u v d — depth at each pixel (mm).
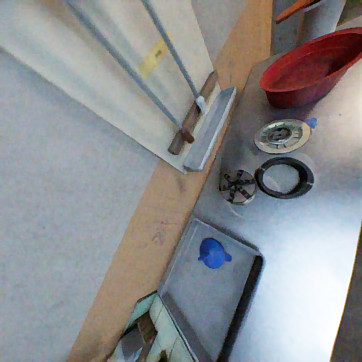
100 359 302
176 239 459
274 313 218
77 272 207
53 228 167
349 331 485
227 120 534
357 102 260
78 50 130
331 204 229
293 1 648
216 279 314
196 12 255
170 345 319
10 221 130
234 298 269
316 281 201
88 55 138
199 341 269
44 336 184
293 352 182
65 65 126
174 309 334
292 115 359
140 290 368
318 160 273
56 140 147
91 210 205
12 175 124
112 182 224
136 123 216
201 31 283
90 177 192
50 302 182
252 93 520
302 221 251
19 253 142
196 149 376
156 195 323
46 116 134
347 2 1002
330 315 175
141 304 374
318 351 167
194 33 254
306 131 305
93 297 244
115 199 237
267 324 217
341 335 494
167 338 333
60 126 147
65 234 181
